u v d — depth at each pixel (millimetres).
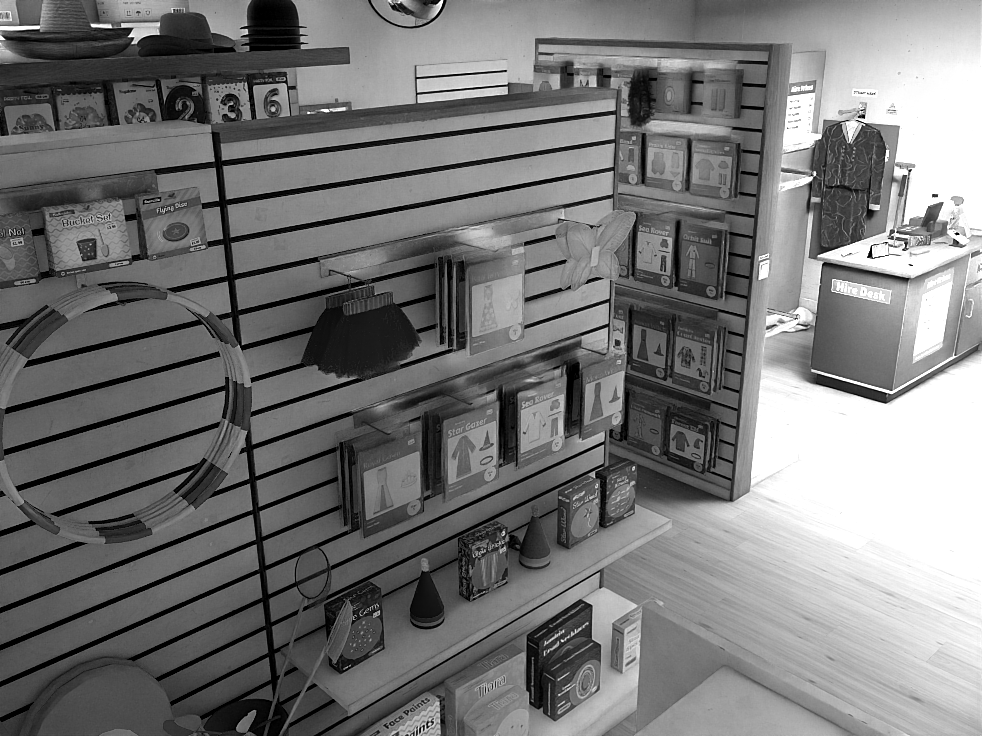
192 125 2415
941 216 7199
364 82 6182
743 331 4807
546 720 3402
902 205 7393
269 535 2888
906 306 6047
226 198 2502
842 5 7350
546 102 3202
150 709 2614
